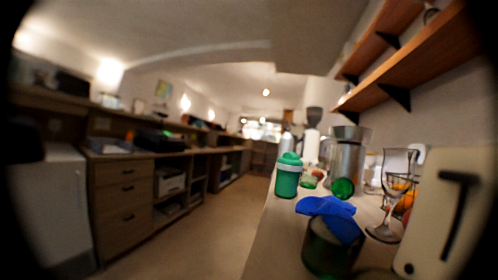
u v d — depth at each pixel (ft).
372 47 1.861
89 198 1.550
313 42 4.010
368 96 1.933
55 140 1.594
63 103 1.302
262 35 5.390
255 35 5.451
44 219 0.718
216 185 7.506
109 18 3.801
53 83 4.395
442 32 0.438
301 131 5.966
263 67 11.835
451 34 0.397
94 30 4.266
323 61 4.915
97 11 3.203
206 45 6.457
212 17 4.547
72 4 2.333
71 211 1.150
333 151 1.683
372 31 1.540
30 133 0.634
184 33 5.537
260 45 5.709
